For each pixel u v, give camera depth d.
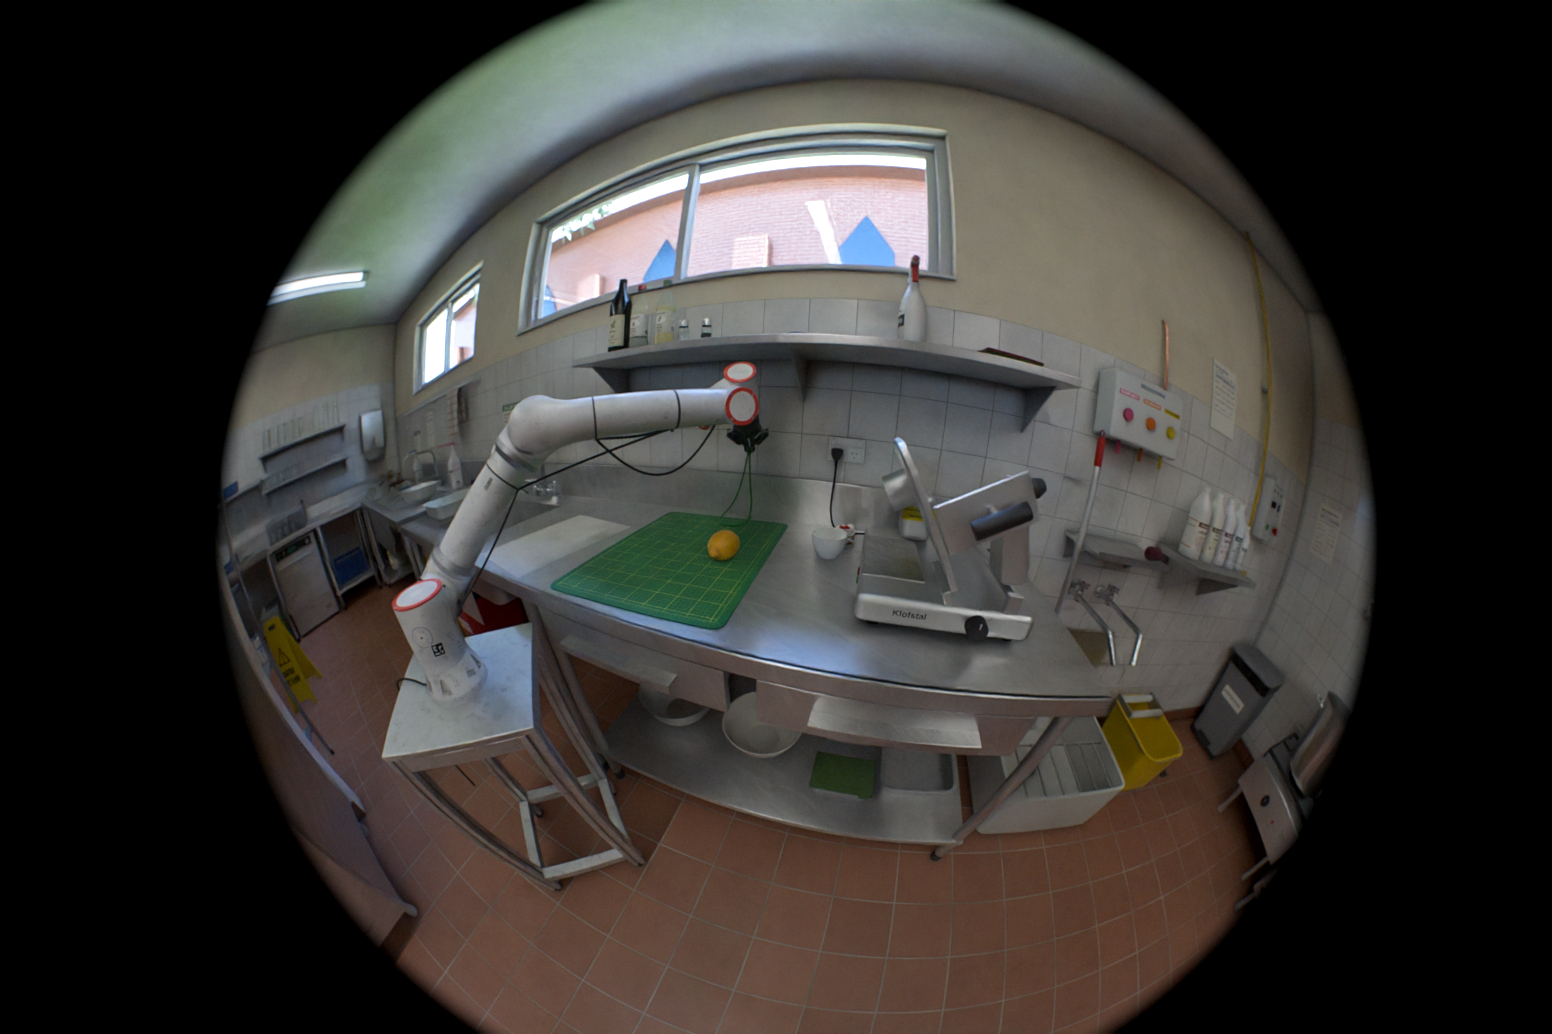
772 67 0.364
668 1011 0.241
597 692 1.387
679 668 0.570
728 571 0.773
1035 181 0.488
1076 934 0.315
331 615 1.003
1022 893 0.559
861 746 1.064
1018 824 0.770
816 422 1.022
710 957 0.450
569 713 0.740
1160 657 0.953
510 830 0.636
